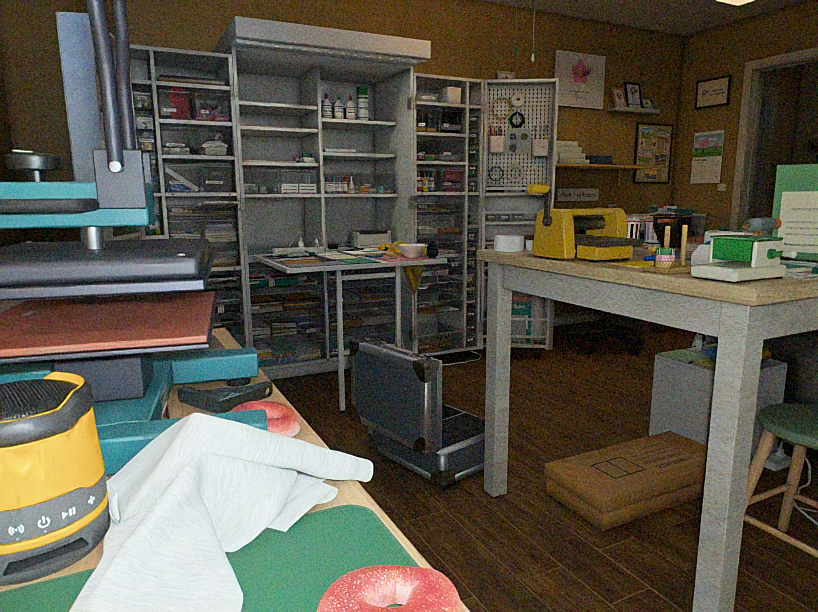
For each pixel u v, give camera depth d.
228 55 2.911
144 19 3.210
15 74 2.992
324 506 0.538
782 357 2.456
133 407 0.655
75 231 3.227
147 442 0.578
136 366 0.676
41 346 0.551
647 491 1.964
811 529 1.908
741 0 3.933
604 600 1.581
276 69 3.373
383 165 3.810
